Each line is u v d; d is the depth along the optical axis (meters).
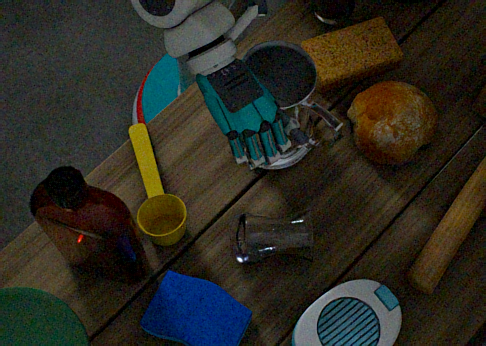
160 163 0.805
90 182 0.795
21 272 0.752
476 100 0.817
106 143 1.737
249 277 0.754
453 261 0.764
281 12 0.891
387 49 0.836
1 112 1.768
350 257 0.764
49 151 1.727
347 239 0.773
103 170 0.801
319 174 0.803
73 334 0.601
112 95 1.791
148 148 0.797
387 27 0.849
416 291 0.750
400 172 0.805
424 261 0.736
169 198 0.759
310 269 0.759
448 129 0.828
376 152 0.782
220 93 0.571
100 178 0.797
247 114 0.570
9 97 1.785
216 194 0.791
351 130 0.812
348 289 0.712
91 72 1.817
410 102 0.771
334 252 0.766
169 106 0.835
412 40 0.877
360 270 0.758
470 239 0.774
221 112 0.572
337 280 0.761
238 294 0.747
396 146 0.769
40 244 0.765
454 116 0.835
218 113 0.572
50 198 0.570
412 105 0.770
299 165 0.807
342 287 0.713
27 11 1.891
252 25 1.882
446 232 0.746
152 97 1.616
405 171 0.806
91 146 1.733
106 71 1.819
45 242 0.766
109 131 1.750
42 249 0.763
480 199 0.759
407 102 0.770
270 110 0.577
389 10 0.894
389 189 0.797
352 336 0.707
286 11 0.891
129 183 0.795
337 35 0.843
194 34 0.549
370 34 0.845
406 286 0.752
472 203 0.756
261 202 0.788
